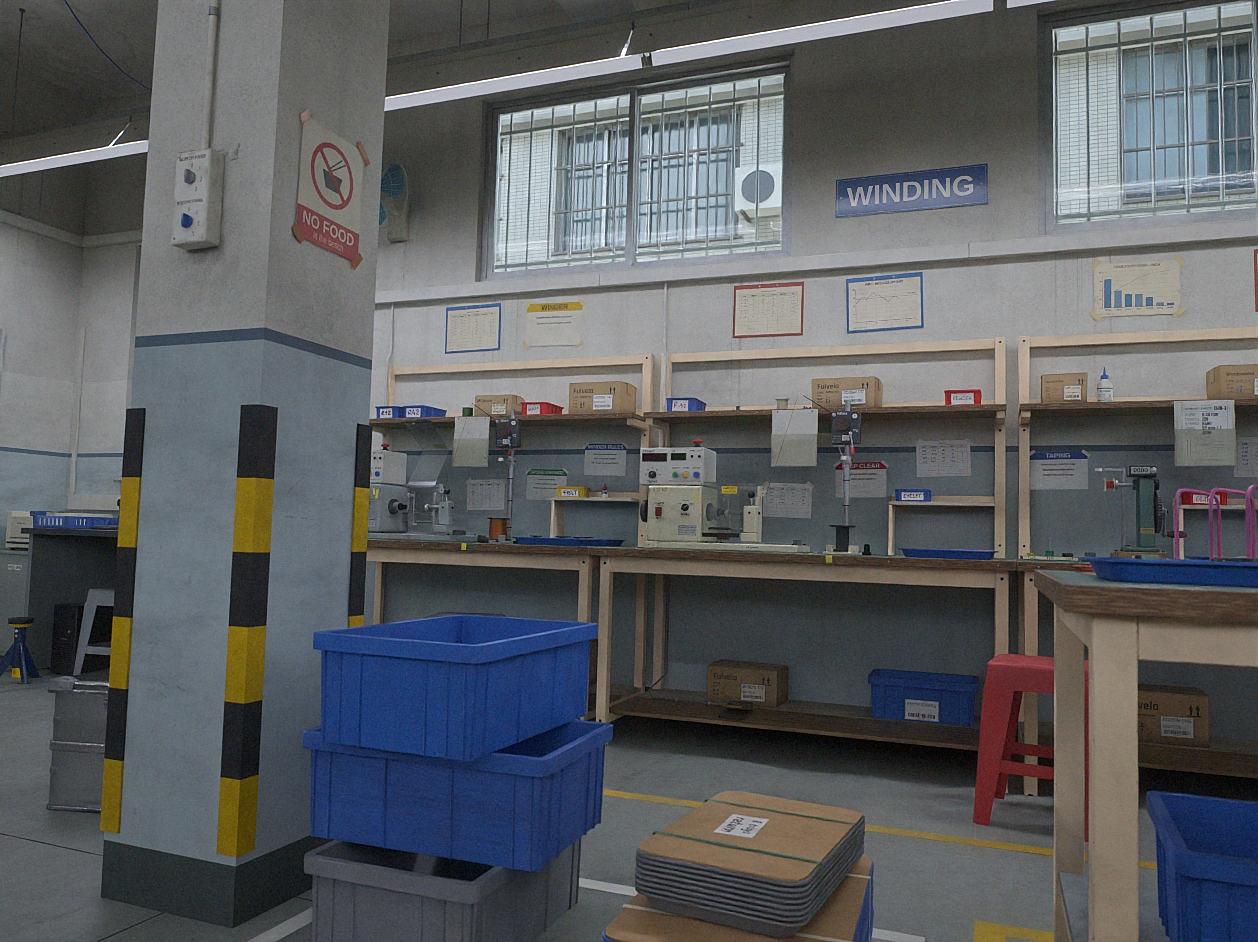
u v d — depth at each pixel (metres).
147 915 1.875
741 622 4.069
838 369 3.996
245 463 1.891
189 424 1.962
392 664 1.661
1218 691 3.405
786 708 3.728
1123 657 1.139
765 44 3.374
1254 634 1.096
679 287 4.288
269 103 1.947
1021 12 3.828
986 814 2.651
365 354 2.217
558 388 4.475
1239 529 3.418
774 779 3.100
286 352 1.967
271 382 1.926
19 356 5.359
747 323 4.155
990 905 2.057
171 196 2.029
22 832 2.347
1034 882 2.206
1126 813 1.126
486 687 1.639
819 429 4.007
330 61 2.095
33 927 1.801
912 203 3.927
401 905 1.620
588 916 1.939
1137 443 3.560
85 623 4.527
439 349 4.736
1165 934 1.461
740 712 3.549
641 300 4.352
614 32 3.421
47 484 5.523
